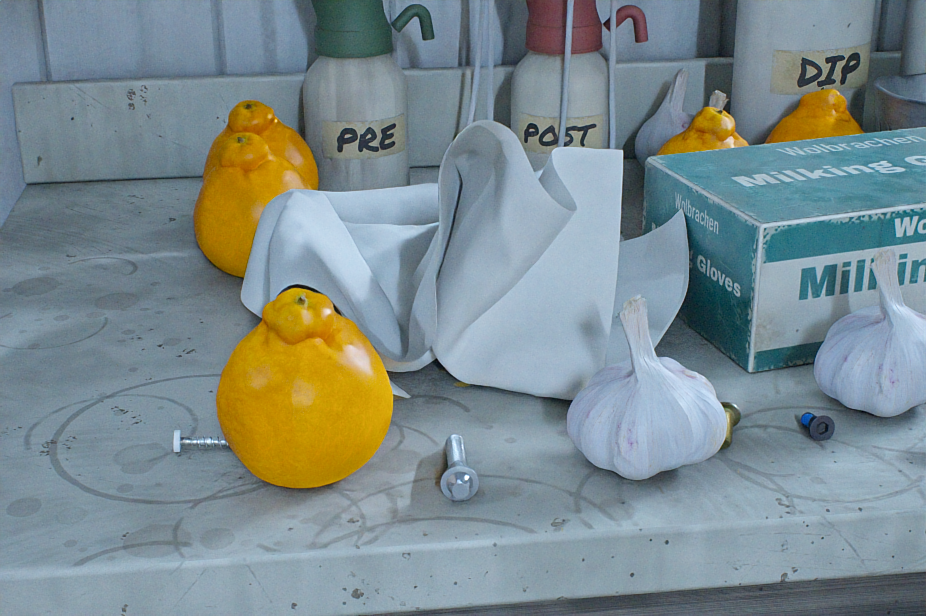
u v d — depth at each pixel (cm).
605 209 63.4
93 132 93.4
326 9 84.3
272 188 74.0
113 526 52.4
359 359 53.2
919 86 87.4
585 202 63.5
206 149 94.7
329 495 54.4
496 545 51.5
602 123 87.2
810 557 53.4
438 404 61.9
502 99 95.9
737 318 64.8
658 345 67.8
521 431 59.4
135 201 90.5
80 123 93.0
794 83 86.7
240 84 93.3
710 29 98.2
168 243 82.7
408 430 59.6
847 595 59.9
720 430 54.3
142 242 82.9
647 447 53.0
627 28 97.5
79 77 94.3
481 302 60.6
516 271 59.2
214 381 64.4
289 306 52.2
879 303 59.2
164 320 71.4
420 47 96.3
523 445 58.2
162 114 93.5
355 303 64.1
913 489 54.4
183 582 50.5
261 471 53.2
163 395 63.1
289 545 51.0
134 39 93.8
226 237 74.1
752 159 71.4
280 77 93.5
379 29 85.2
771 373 64.6
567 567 52.2
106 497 54.4
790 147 73.5
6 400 62.7
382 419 54.0
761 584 53.8
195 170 95.2
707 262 67.0
